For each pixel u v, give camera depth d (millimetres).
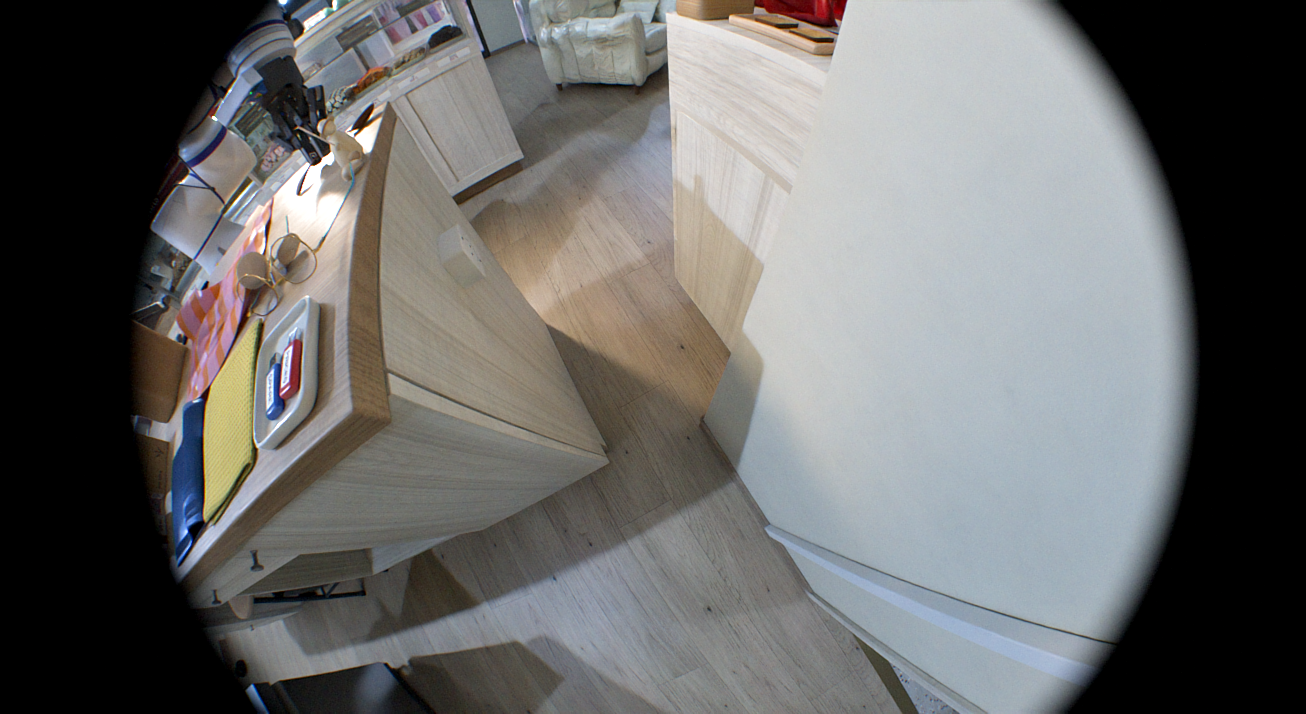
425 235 347
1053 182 50
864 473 273
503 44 2674
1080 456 68
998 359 105
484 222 1419
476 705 657
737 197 530
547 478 647
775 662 731
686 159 598
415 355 222
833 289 205
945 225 105
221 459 108
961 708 167
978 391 123
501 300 645
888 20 65
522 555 894
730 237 633
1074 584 65
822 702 646
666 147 1552
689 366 1103
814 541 531
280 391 121
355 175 225
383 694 468
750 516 921
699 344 1129
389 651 707
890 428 211
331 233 189
